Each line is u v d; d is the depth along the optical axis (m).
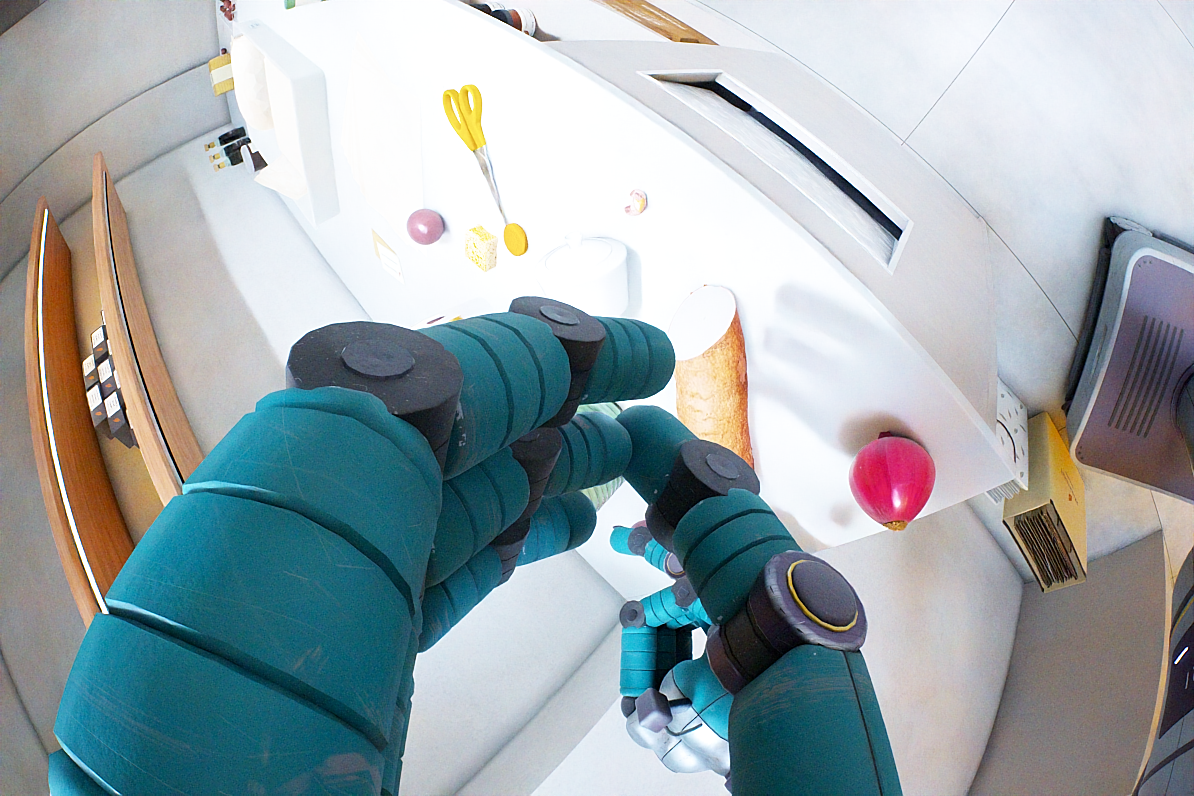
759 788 0.065
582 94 0.366
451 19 0.399
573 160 0.422
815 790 0.058
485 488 0.103
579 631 1.021
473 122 0.465
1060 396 0.832
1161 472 0.474
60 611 0.498
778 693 0.080
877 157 0.625
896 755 0.717
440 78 0.470
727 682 0.105
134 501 0.759
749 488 0.139
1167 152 0.314
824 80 0.872
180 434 0.782
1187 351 0.357
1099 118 0.444
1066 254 0.676
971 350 0.389
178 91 1.108
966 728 0.791
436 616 0.108
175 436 0.737
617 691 0.687
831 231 0.386
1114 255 0.488
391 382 0.059
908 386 0.318
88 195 0.997
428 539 0.053
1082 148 0.521
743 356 0.388
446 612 0.112
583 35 0.657
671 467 0.146
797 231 0.321
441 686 0.859
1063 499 0.726
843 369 0.354
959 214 0.687
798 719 0.073
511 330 0.089
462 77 0.446
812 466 0.438
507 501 0.109
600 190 0.423
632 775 0.596
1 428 0.542
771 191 0.382
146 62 0.862
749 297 0.382
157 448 0.595
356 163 0.752
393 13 0.446
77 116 0.694
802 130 0.535
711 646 0.114
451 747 0.795
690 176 0.350
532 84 0.393
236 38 0.698
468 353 0.076
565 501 0.163
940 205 0.647
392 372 0.061
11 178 0.471
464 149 0.522
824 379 0.373
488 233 0.586
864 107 0.850
